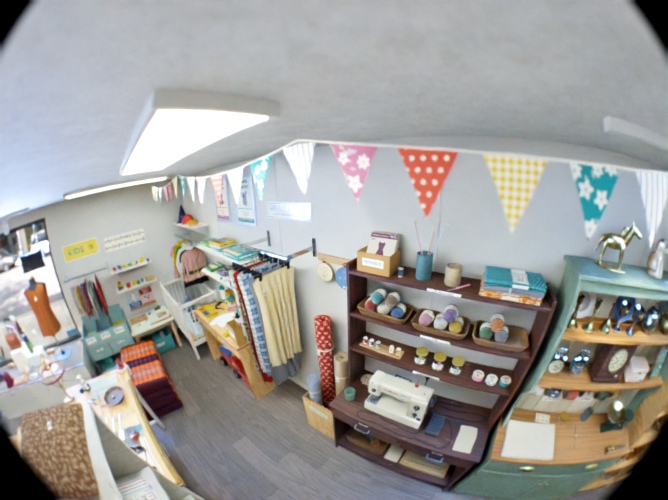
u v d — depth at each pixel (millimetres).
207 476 1060
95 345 1743
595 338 489
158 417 1524
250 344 1838
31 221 1205
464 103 475
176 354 2619
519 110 432
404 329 1132
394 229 1268
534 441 604
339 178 1408
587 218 291
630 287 366
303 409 1984
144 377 1628
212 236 2718
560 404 701
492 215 934
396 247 1216
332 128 874
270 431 1687
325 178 1471
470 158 938
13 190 310
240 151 1312
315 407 1611
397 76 363
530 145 744
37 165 297
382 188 1255
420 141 1065
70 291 1620
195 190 2807
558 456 413
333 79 384
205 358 2640
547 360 648
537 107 371
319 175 1495
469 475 785
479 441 837
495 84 321
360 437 1519
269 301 1567
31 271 1191
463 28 178
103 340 1857
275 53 265
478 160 917
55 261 1576
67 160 424
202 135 585
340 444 1531
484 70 277
